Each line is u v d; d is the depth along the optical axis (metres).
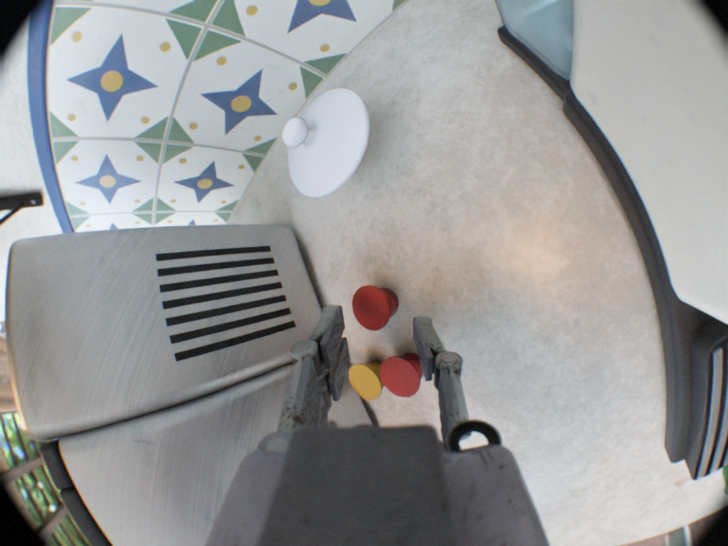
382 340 0.216
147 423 0.093
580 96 0.069
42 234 0.141
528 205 0.132
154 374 0.110
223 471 0.111
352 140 0.125
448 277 0.173
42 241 0.064
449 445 0.056
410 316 0.196
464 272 0.165
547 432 0.128
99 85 0.084
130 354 0.103
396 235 0.196
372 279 0.216
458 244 0.165
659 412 0.070
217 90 0.177
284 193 0.288
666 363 0.067
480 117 0.141
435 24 0.141
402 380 0.175
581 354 0.116
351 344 0.242
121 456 0.067
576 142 0.105
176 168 0.239
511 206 0.139
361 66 0.195
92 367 0.078
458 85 0.145
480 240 0.155
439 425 0.187
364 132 0.122
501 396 0.152
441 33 0.141
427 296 0.185
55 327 0.063
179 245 0.158
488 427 0.058
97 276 0.099
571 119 0.094
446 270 0.173
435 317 0.182
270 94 0.216
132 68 0.096
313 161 0.139
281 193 0.293
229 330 0.166
